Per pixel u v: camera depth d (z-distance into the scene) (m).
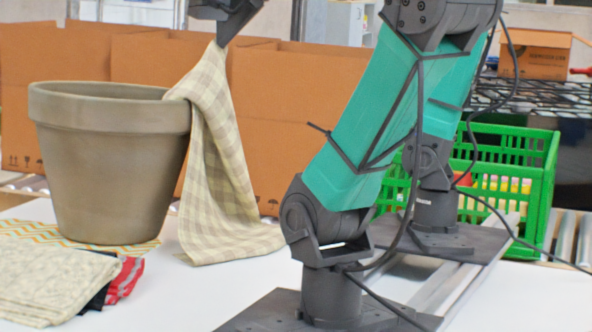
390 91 0.924
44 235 1.473
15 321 1.126
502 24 1.337
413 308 1.094
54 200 1.447
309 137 2.321
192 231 1.423
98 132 1.360
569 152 2.841
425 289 1.216
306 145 2.327
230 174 1.502
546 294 1.365
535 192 2.120
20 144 2.648
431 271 1.434
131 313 1.184
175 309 1.208
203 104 1.415
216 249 1.416
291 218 1.017
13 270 1.191
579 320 1.268
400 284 1.365
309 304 1.020
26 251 1.228
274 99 2.326
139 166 1.398
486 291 1.360
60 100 1.363
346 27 12.121
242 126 2.360
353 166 0.960
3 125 2.651
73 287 1.173
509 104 2.991
